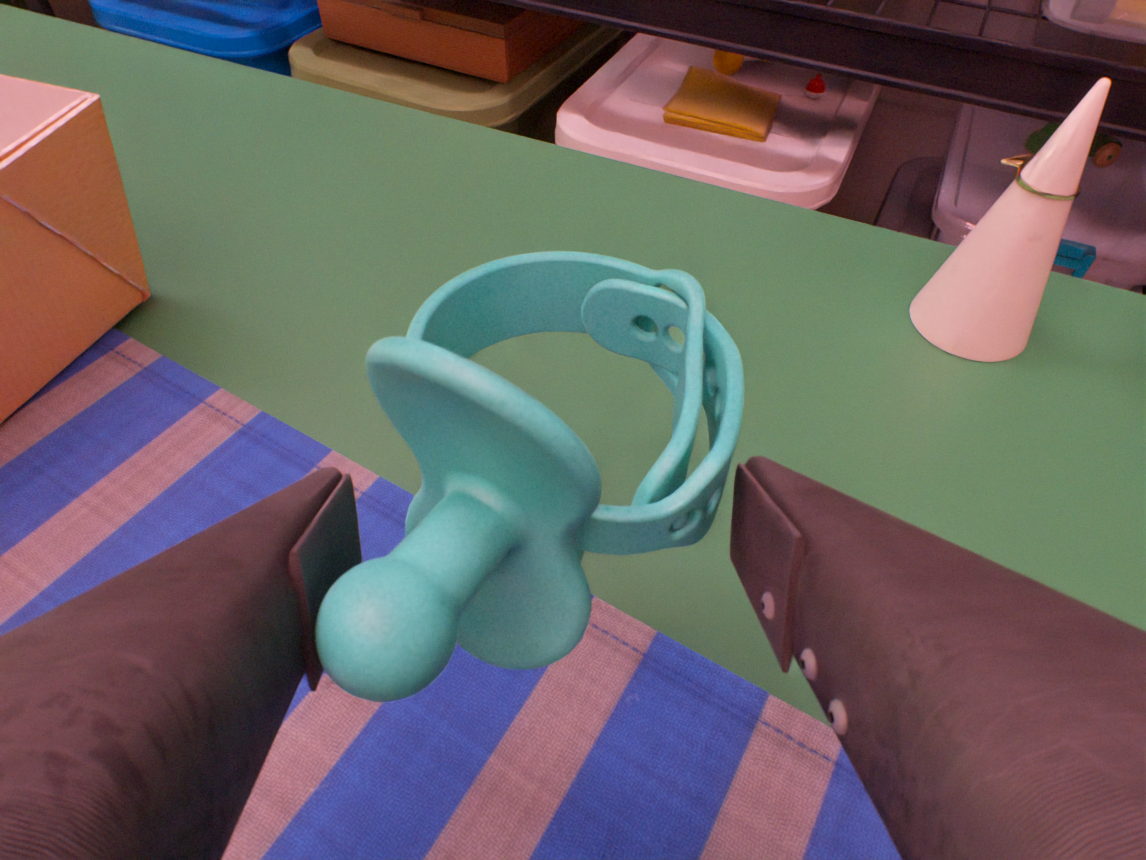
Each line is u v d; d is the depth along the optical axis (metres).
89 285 0.232
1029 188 0.218
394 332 0.254
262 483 0.207
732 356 0.107
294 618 0.079
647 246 0.291
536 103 1.152
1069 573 0.197
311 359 0.244
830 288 0.276
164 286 0.267
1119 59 1.167
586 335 0.255
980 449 0.225
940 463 0.221
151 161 0.325
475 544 0.087
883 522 0.081
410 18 1.062
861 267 0.286
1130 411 0.237
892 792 0.061
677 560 0.196
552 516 0.088
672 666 0.174
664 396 0.237
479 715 0.166
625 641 0.178
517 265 0.124
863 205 1.513
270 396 0.232
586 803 0.154
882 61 0.749
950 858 0.052
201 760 0.057
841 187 1.509
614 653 0.176
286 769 0.157
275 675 0.073
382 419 0.227
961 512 0.209
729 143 0.985
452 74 1.106
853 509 0.085
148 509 0.200
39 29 0.418
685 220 0.304
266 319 0.257
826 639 0.074
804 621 0.080
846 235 0.300
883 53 0.744
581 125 0.984
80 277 0.227
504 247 0.289
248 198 0.307
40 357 0.222
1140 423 0.234
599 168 0.330
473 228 0.297
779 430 0.228
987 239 0.233
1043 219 0.221
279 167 0.324
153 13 1.205
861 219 1.535
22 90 0.220
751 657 0.179
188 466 0.210
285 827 0.150
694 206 0.311
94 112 0.210
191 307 0.260
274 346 0.248
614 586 0.191
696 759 0.160
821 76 1.052
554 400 0.234
